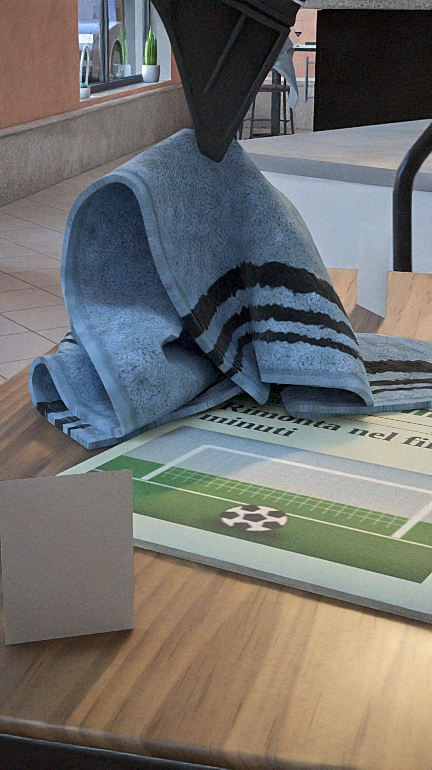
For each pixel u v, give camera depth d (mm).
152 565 484
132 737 372
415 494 539
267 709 387
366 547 483
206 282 665
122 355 601
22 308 4555
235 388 653
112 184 639
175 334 628
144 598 458
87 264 651
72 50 7770
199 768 365
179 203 650
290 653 420
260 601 456
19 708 386
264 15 616
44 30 7259
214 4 631
